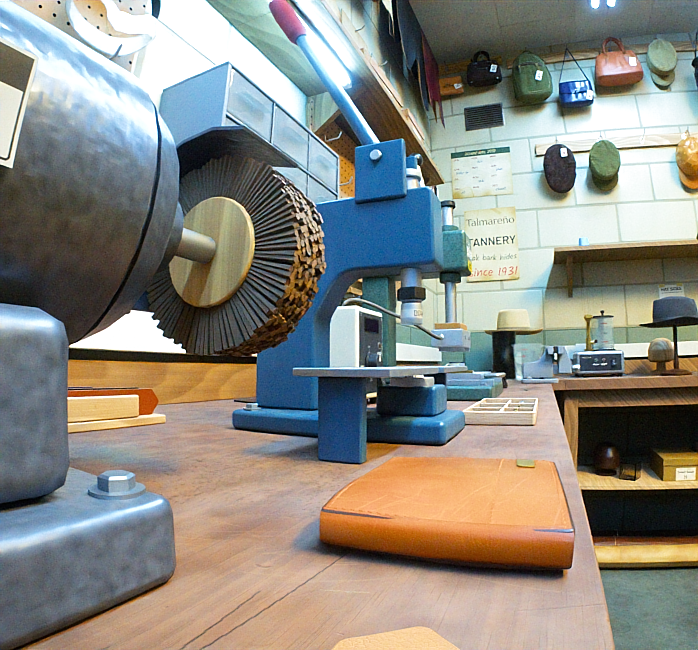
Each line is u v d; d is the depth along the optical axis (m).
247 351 0.254
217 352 0.248
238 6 0.838
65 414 0.111
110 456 0.294
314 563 0.145
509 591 0.119
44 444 0.102
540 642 0.091
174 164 0.159
